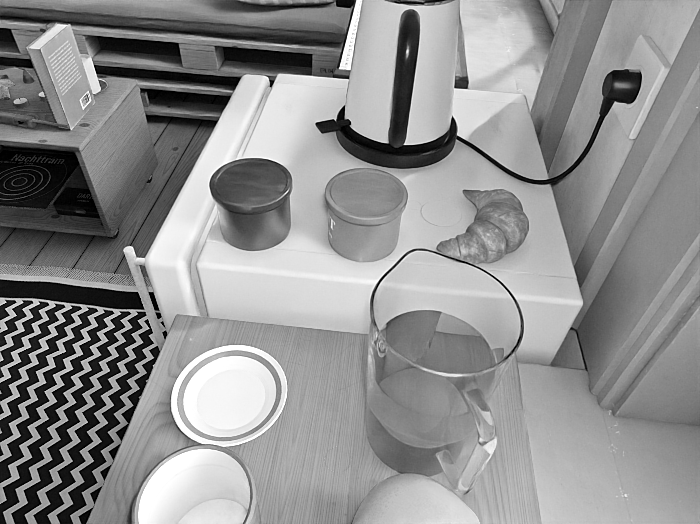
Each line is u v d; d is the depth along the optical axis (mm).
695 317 468
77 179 1919
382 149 735
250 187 587
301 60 2376
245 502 432
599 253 595
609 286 598
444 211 679
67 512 1186
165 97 2525
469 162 760
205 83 2232
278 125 810
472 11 1454
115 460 475
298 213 665
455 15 649
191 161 2165
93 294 1630
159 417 506
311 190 699
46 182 1886
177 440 490
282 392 513
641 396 560
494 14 1445
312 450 489
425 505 362
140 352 1493
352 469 477
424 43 643
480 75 1180
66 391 1398
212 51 2075
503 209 603
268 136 788
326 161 748
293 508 452
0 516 1175
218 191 580
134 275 681
